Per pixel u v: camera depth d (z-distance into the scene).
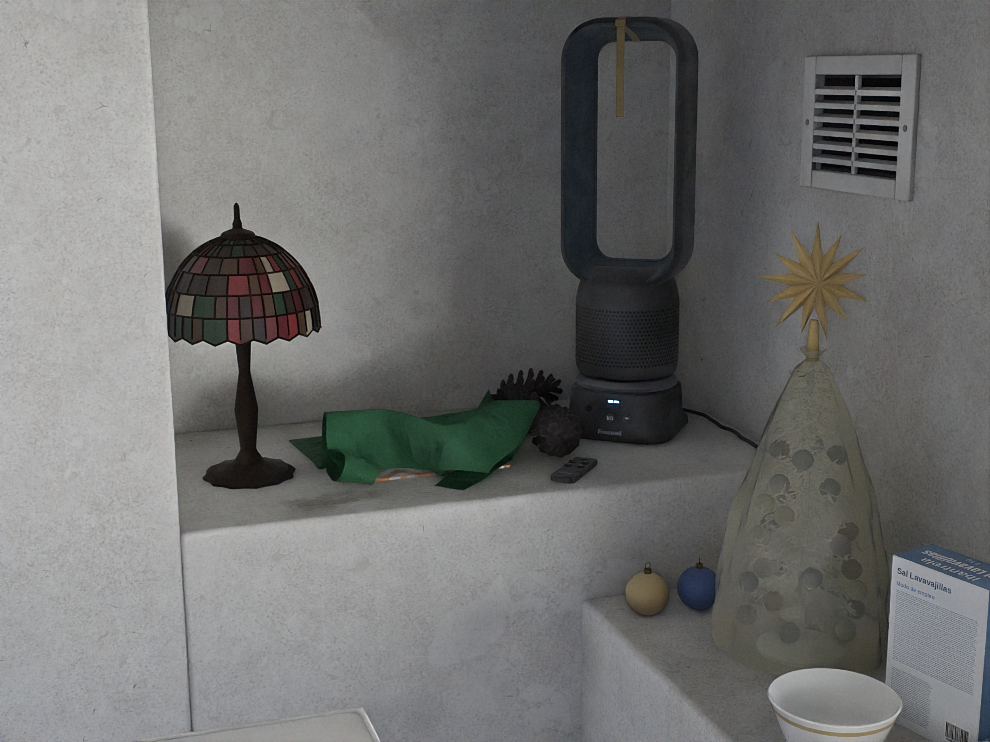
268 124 2.113
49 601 1.654
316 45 2.112
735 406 2.174
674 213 2.008
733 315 2.158
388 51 2.150
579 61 2.054
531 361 2.337
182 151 2.080
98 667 1.691
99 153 1.567
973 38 1.555
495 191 2.254
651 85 2.304
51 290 1.581
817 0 1.858
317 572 1.758
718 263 2.193
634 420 2.067
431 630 1.827
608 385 2.076
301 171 2.144
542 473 1.932
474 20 2.184
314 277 2.186
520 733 1.904
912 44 1.664
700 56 2.198
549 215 2.293
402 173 2.197
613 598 1.891
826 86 1.860
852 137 1.791
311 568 1.754
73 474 1.633
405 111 2.178
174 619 1.709
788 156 1.962
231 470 1.896
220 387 2.173
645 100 2.306
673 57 2.292
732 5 2.085
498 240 2.273
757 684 1.624
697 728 1.559
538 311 2.322
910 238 1.698
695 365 2.300
